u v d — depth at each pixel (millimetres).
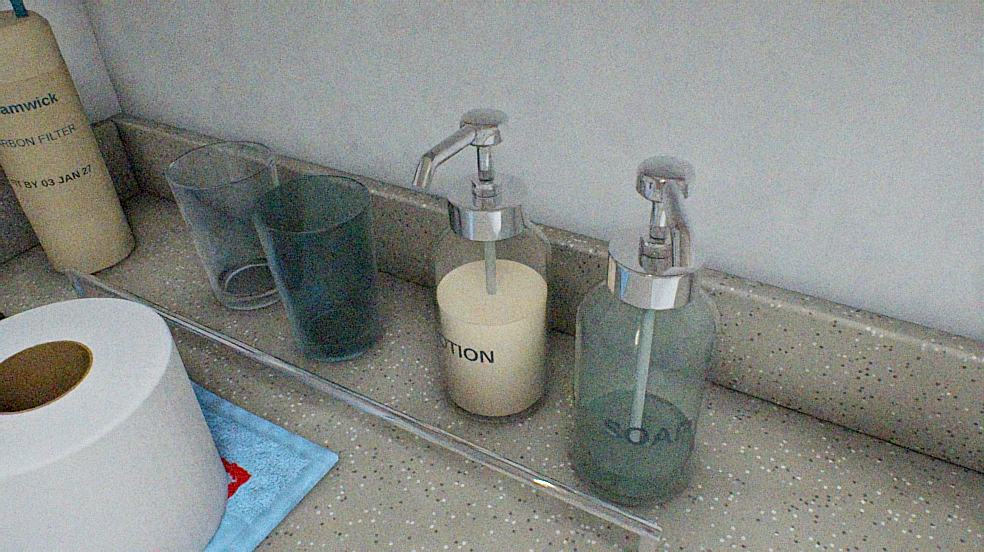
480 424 393
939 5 275
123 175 617
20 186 486
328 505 353
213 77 531
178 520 308
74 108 483
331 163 512
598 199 408
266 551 333
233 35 495
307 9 446
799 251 360
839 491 347
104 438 263
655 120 363
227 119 549
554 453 374
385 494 357
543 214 435
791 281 371
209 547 331
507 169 431
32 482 253
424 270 491
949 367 330
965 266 322
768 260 372
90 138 501
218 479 340
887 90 300
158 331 309
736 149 349
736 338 384
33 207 495
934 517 333
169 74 557
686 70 341
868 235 337
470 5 384
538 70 383
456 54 406
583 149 395
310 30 454
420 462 373
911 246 330
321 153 512
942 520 332
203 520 324
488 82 404
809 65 311
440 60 414
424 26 407
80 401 275
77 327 314
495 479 362
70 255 519
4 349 303
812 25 302
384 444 384
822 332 355
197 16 504
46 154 475
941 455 357
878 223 332
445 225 456
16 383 304
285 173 514
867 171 322
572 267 419
